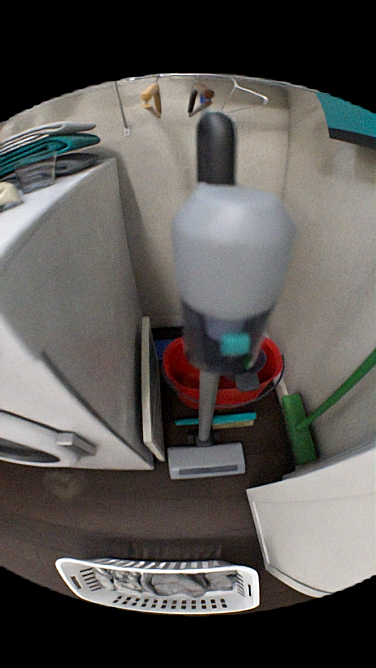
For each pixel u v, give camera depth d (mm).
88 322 427
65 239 318
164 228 922
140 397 888
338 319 652
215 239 177
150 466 854
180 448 952
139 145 595
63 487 851
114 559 614
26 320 227
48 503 788
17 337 211
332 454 678
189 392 951
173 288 1194
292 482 438
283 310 1036
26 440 380
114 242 638
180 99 403
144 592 473
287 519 473
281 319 1070
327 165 471
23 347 222
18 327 212
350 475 255
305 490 379
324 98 147
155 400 970
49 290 280
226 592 486
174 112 469
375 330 501
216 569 457
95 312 471
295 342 954
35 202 262
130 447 611
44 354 262
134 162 658
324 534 294
